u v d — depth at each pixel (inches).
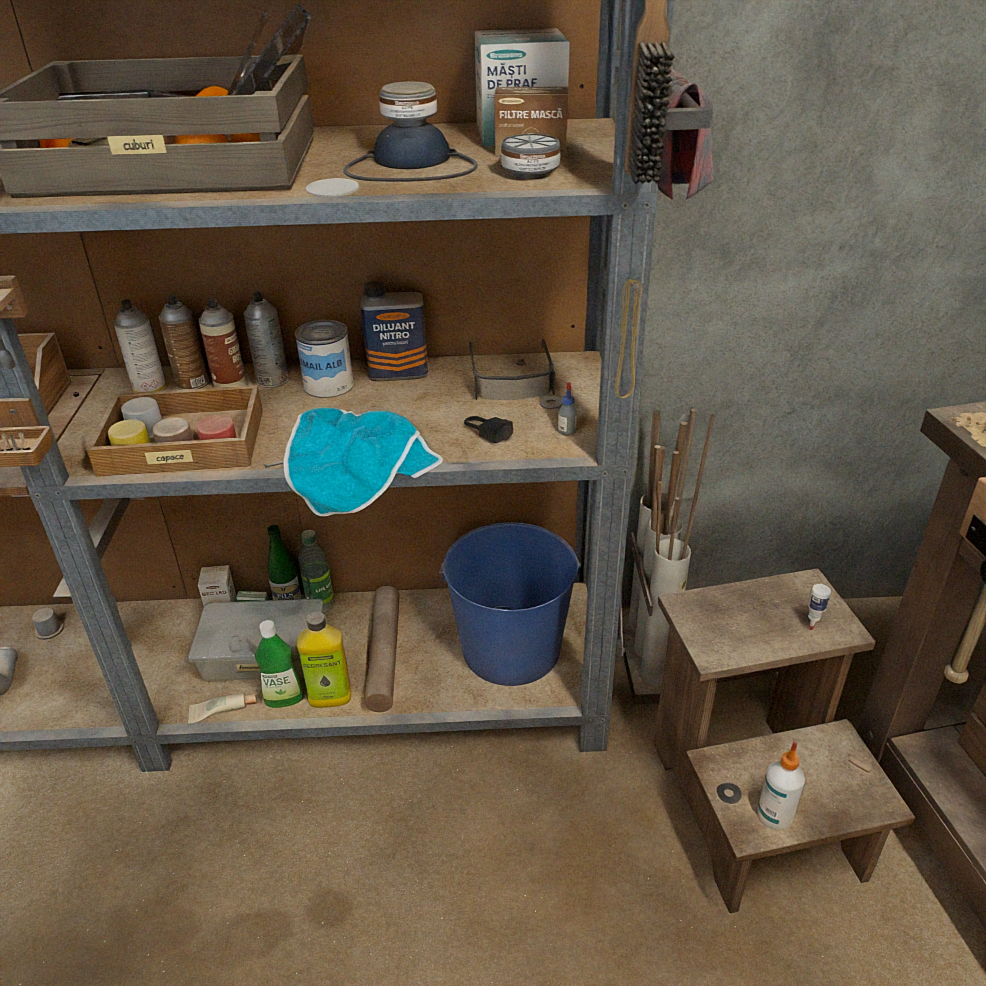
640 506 79.40
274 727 74.39
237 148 49.01
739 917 65.48
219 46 58.91
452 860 69.55
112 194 50.61
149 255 66.99
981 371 77.27
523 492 81.40
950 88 63.48
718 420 79.10
